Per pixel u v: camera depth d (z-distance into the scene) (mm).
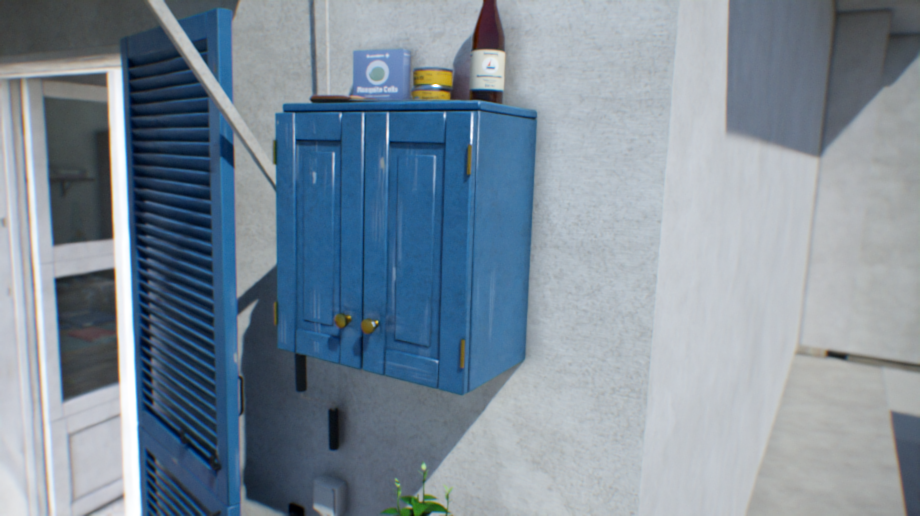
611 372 1281
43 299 2930
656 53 1169
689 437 1703
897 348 6299
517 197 1260
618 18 1197
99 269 3167
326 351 1320
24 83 2783
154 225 1852
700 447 1882
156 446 1921
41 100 2839
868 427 4907
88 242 3119
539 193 1318
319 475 1742
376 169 1202
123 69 1864
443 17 1388
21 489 2976
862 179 6295
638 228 1221
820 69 5093
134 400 2276
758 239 2607
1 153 2762
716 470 2243
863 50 6175
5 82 2735
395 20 1453
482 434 1455
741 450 2915
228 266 1492
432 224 1154
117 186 2186
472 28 1355
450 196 1124
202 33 1464
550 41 1270
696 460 1844
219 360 1540
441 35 1396
